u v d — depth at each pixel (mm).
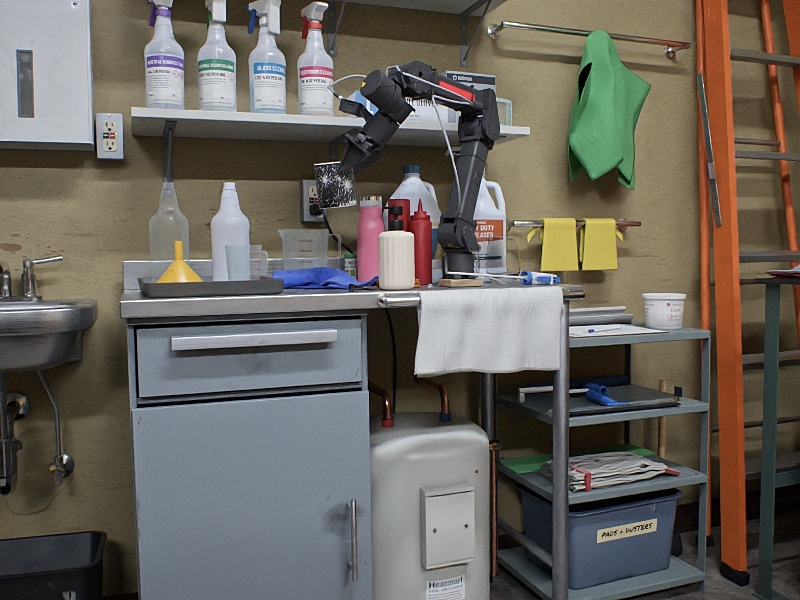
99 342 1791
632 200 2311
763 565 1963
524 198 2177
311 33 1755
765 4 2402
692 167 2387
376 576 1746
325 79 1743
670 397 2063
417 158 2054
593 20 2229
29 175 1717
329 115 1757
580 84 2179
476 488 1766
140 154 1801
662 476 1983
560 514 1718
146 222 1815
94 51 1752
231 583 1456
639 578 1981
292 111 1926
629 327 2038
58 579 1499
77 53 1635
